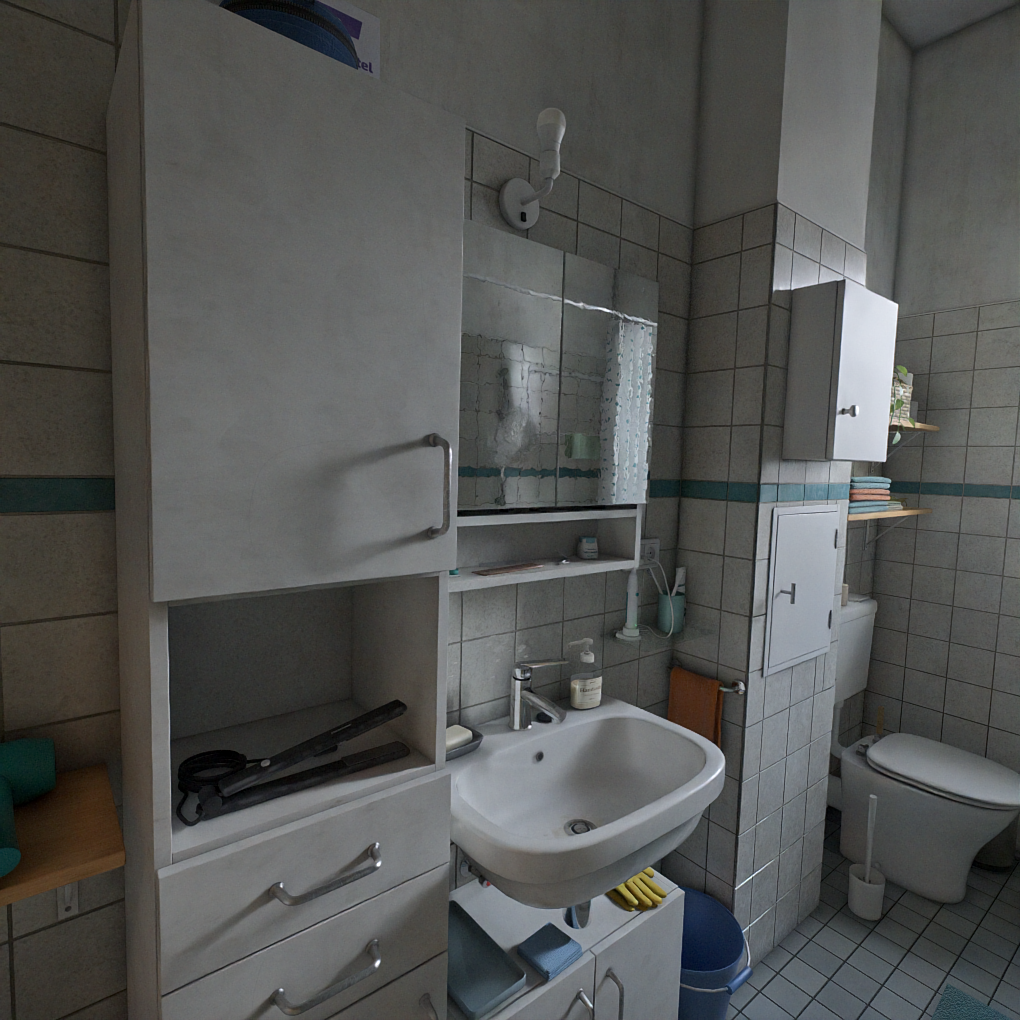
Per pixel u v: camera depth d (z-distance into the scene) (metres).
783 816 1.762
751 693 1.586
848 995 1.641
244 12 0.726
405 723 0.953
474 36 1.188
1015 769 2.291
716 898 1.664
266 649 1.015
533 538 1.372
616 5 1.421
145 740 0.683
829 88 1.601
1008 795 1.854
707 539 1.654
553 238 1.348
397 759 0.893
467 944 1.169
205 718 0.963
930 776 1.956
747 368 1.548
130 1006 0.898
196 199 0.616
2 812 0.677
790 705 1.733
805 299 1.526
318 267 0.699
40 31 0.778
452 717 1.279
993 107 2.294
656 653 1.715
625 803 1.270
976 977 1.711
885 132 2.392
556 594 1.443
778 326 1.522
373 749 0.890
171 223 0.604
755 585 1.554
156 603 0.640
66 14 0.793
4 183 0.768
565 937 1.171
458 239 0.814
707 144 1.629
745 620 1.572
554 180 1.336
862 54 1.703
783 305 1.529
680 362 1.672
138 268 0.624
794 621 1.692
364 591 1.059
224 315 0.641
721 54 1.589
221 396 0.645
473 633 1.296
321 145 0.690
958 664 2.424
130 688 0.784
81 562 0.851
